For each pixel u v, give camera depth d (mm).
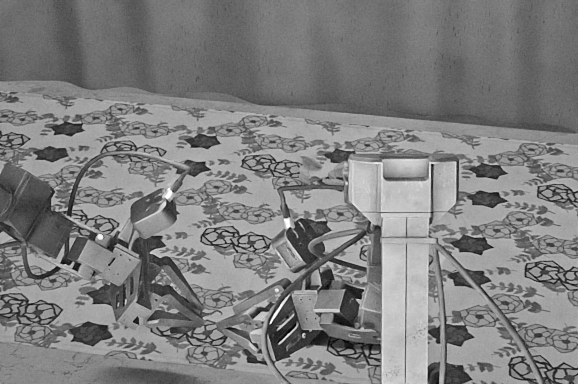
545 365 1788
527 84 2346
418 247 1285
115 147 2313
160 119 2401
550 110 2368
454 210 2128
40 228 1631
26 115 2417
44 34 2501
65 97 2478
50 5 2473
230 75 2464
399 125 2377
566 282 1954
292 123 2385
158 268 1739
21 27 2498
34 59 2524
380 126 2374
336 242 2050
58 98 2475
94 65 2486
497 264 1995
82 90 2505
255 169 2244
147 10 2421
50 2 2470
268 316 1331
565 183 2198
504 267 1988
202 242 2052
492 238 2057
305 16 2376
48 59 2523
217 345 1830
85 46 2471
